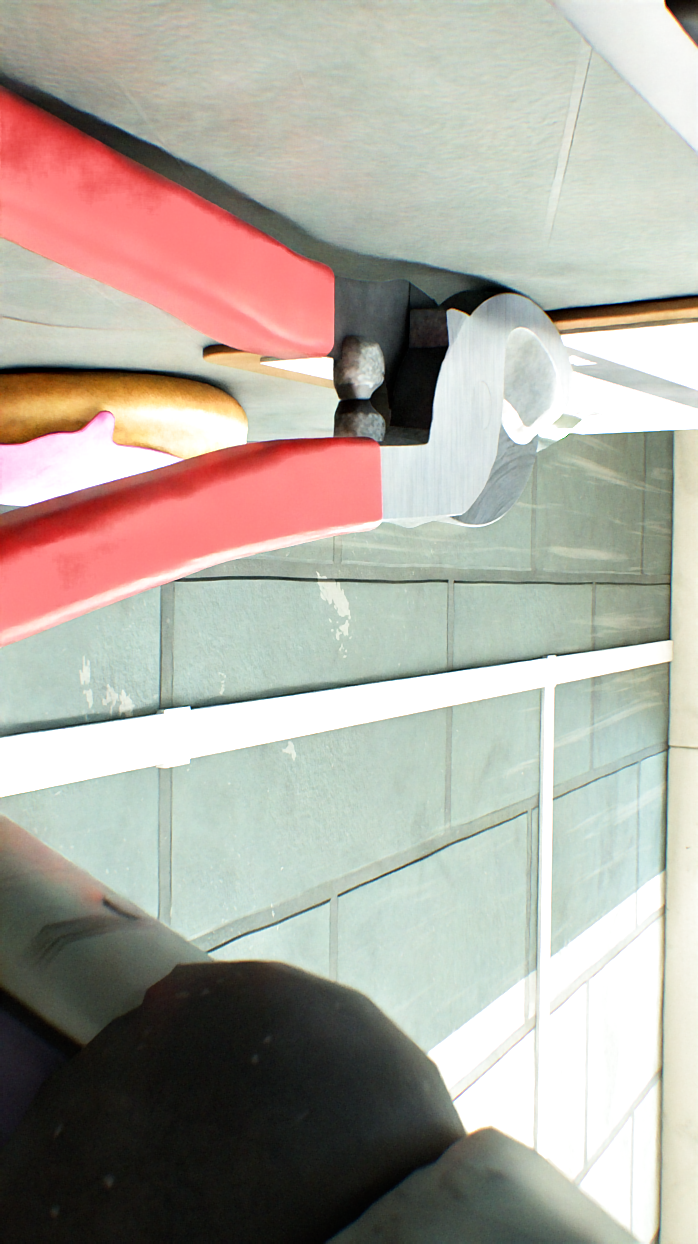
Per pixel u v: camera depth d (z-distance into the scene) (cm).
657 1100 176.0
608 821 152.2
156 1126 5.5
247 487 22.4
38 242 19.3
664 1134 177.8
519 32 16.5
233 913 80.1
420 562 103.6
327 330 25.5
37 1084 6.0
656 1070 175.1
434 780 107.0
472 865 114.8
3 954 6.3
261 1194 5.4
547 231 25.8
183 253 20.8
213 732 76.8
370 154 21.3
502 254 27.6
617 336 34.0
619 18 11.0
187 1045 5.8
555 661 132.1
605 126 19.8
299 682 86.8
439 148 20.9
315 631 88.6
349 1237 5.3
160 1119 5.6
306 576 87.3
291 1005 6.1
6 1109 5.9
